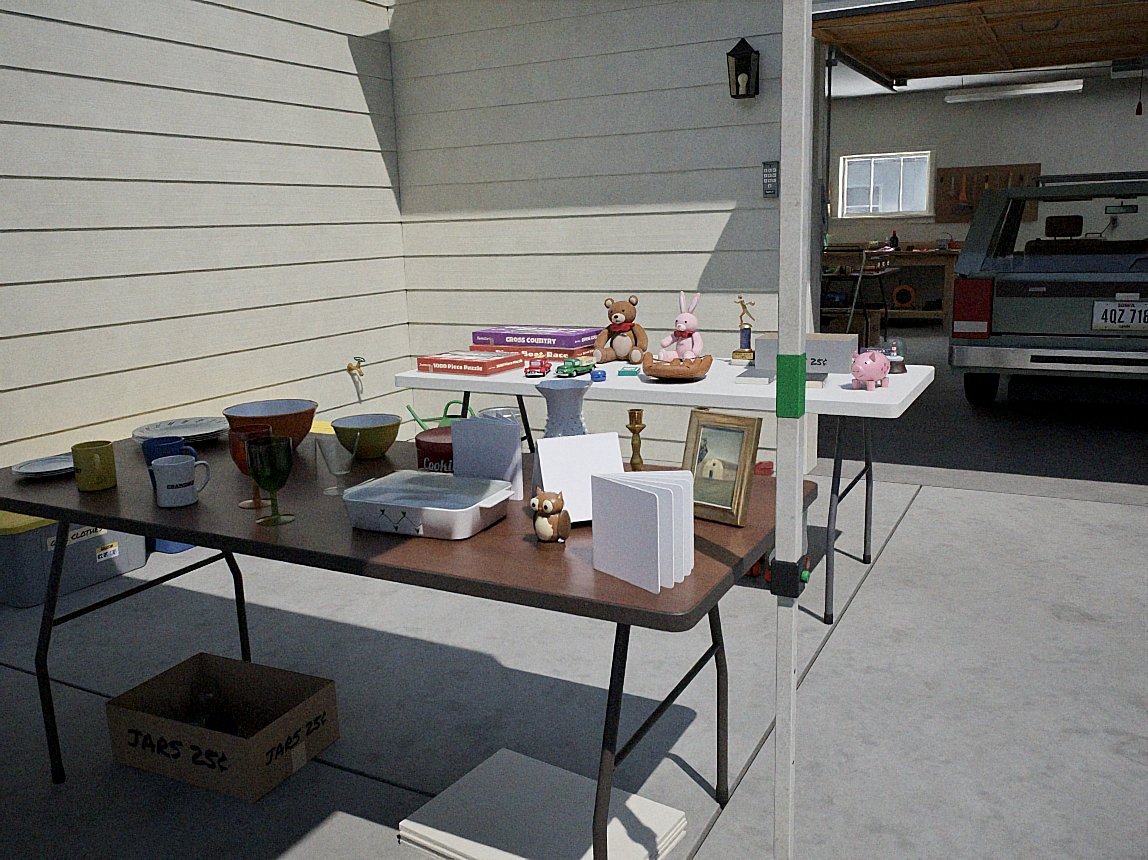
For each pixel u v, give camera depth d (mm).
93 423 4025
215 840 2063
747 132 4656
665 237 4955
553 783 2147
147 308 4212
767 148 4623
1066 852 1938
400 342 5791
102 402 4051
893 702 2555
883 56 4895
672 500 1390
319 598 3406
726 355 4925
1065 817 2050
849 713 2506
